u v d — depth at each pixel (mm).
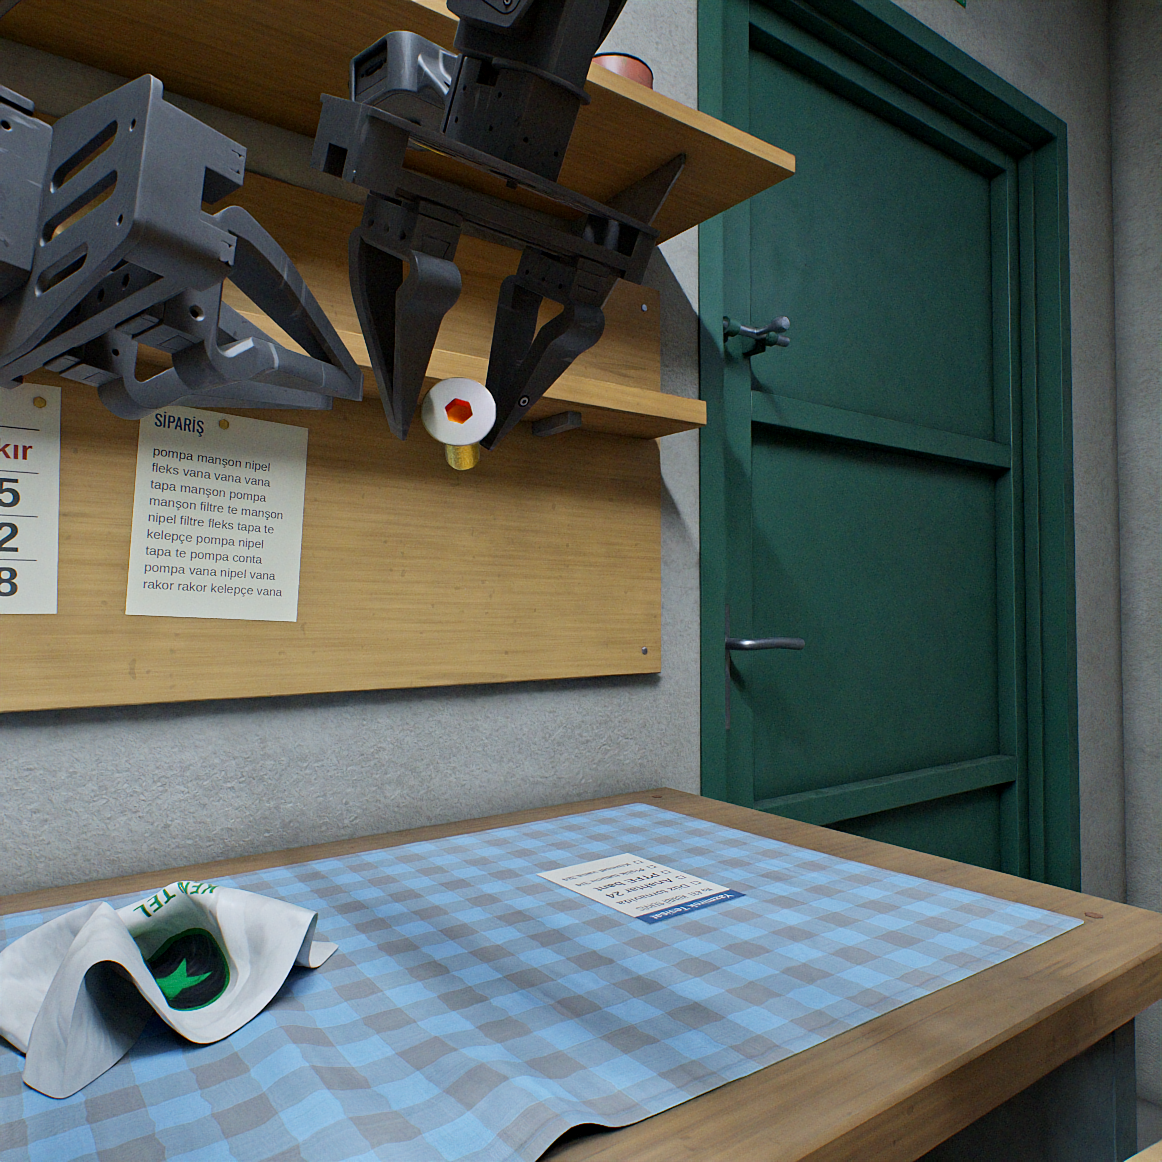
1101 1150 598
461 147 297
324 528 849
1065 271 1819
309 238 847
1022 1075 481
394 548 892
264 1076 420
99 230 207
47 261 226
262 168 839
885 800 1534
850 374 1569
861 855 811
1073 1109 576
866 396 1595
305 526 838
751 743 1334
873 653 1588
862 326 1594
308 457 841
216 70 758
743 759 1323
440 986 530
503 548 969
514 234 338
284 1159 363
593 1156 367
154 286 220
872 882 729
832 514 1528
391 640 887
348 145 289
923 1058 447
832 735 1512
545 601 1001
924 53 1539
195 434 780
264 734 828
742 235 1352
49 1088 409
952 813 1727
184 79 770
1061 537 1792
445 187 307
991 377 1860
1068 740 1774
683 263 1171
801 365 1488
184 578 772
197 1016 484
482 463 956
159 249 202
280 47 726
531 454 995
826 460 1522
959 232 1799
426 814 926
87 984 444
